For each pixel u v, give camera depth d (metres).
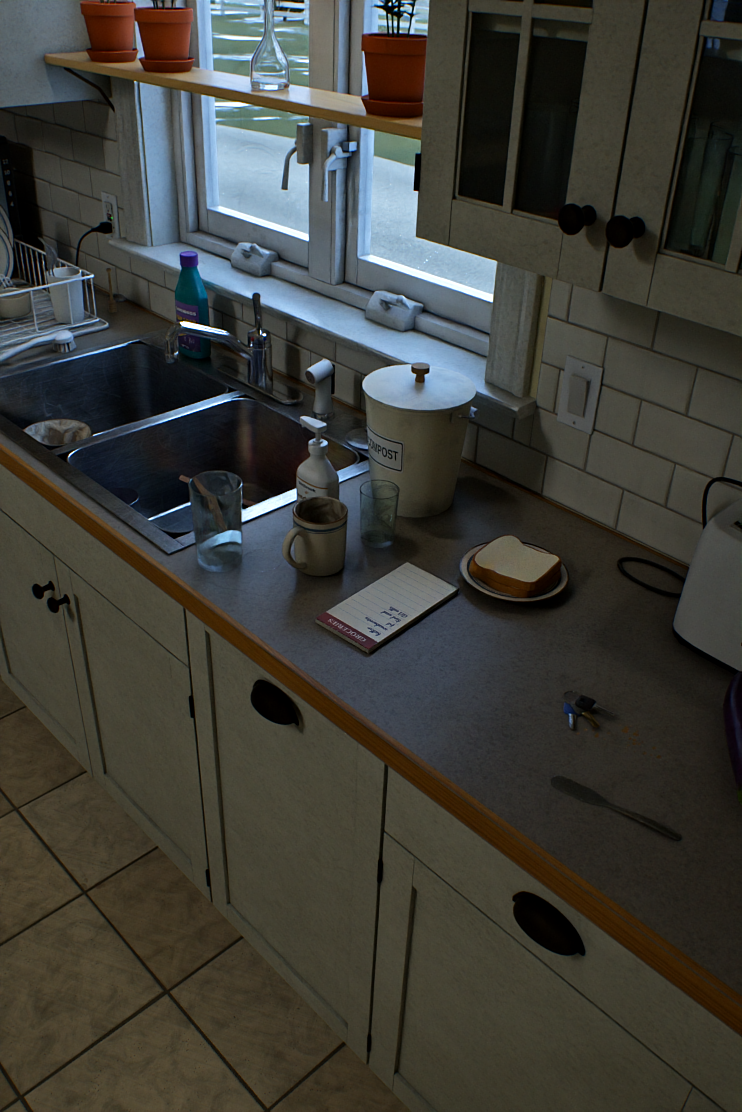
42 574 1.935
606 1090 1.143
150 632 1.619
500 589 1.399
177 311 2.093
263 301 1.973
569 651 1.303
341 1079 1.709
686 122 0.916
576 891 0.985
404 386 1.508
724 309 0.955
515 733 1.165
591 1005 1.089
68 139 2.383
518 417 1.582
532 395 1.604
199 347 2.104
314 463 1.517
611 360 1.458
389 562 1.472
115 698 1.885
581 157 1.008
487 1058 1.327
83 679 1.960
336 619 1.332
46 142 2.468
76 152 2.377
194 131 2.184
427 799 1.182
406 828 1.243
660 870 0.998
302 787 1.434
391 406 1.468
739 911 0.957
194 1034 1.770
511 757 1.131
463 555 1.462
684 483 1.443
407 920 1.332
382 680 1.240
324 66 1.777
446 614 1.365
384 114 1.425
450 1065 1.416
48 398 2.106
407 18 1.404
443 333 1.806
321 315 1.911
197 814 1.768
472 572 1.421
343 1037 1.654
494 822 1.047
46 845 2.126
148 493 1.897
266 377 1.982
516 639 1.322
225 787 1.647
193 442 1.927
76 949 1.909
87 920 1.967
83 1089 1.675
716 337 1.319
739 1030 0.882
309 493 1.537
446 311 1.822
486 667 1.269
